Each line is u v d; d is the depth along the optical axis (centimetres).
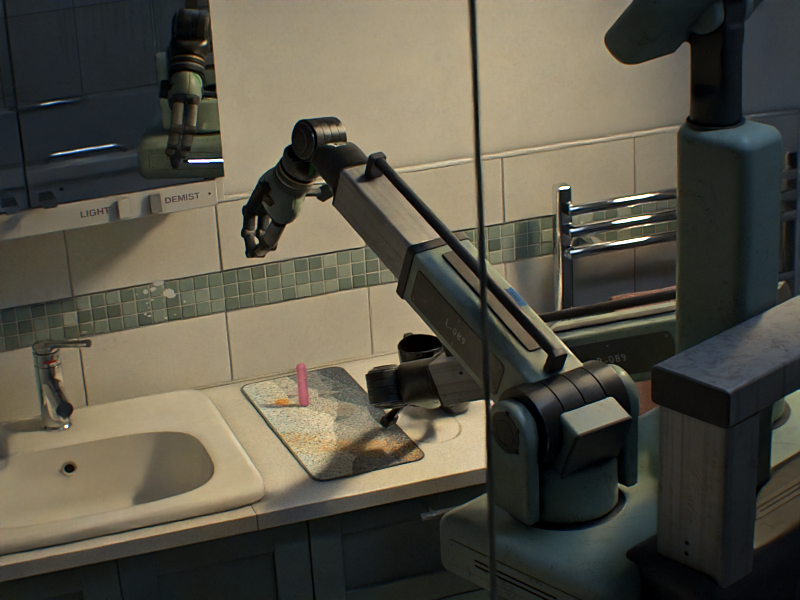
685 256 224.6
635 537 226.0
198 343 322.1
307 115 313.7
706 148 216.5
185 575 287.2
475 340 233.8
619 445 228.3
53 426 306.9
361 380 325.5
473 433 305.1
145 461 308.0
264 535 288.3
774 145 215.8
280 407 316.5
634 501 234.2
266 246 272.9
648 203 331.1
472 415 311.1
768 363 209.2
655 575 218.3
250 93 308.8
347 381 324.7
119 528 279.5
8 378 312.6
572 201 336.2
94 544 277.2
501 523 230.8
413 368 277.0
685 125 218.9
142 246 311.7
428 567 301.9
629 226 331.2
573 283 343.0
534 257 338.2
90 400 319.3
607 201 328.0
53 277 308.5
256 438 307.0
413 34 314.5
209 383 325.8
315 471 294.9
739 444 208.1
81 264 309.3
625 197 329.2
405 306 333.0
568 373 228.4
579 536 226.9
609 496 230.3
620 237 342.5
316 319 328.0
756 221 217.5
